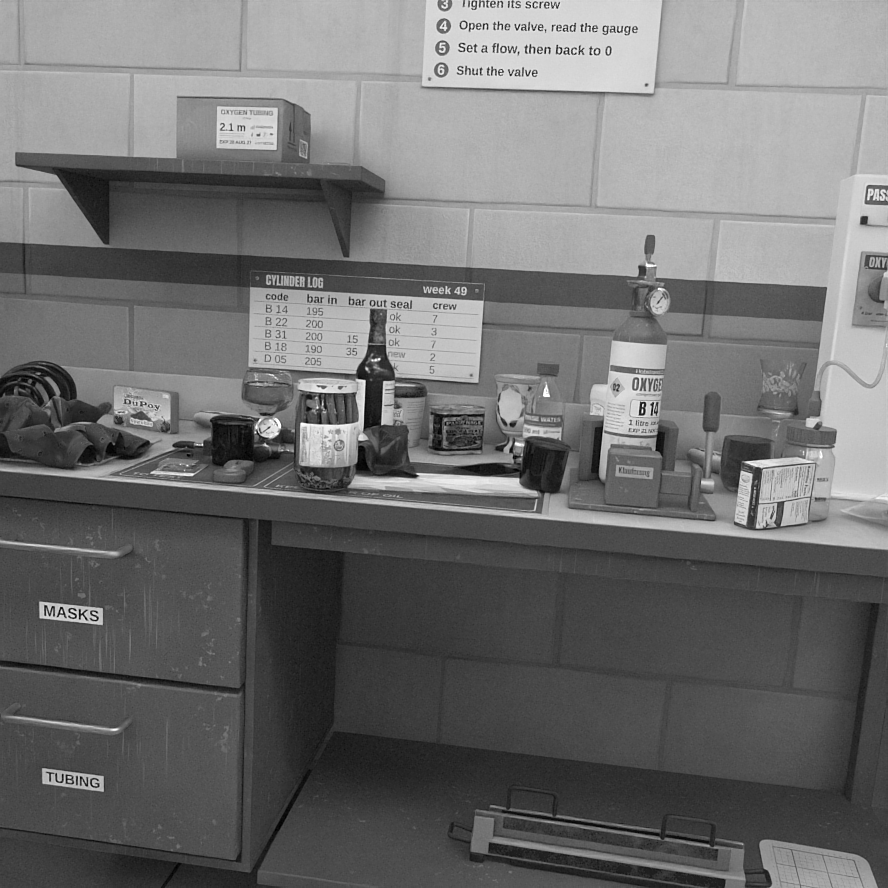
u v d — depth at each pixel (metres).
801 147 1.654
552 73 1.687
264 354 1.849
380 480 1.395
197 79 1.787
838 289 1.437
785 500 1.246
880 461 1.462
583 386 1.777
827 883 1.511
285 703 1.556
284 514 1.285
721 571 1.250
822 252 1.678
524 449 1.393
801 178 1.663
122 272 1.871
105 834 1.436
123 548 1.329
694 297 1.721
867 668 1.727
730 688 1.833
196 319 1.865
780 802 1.752
